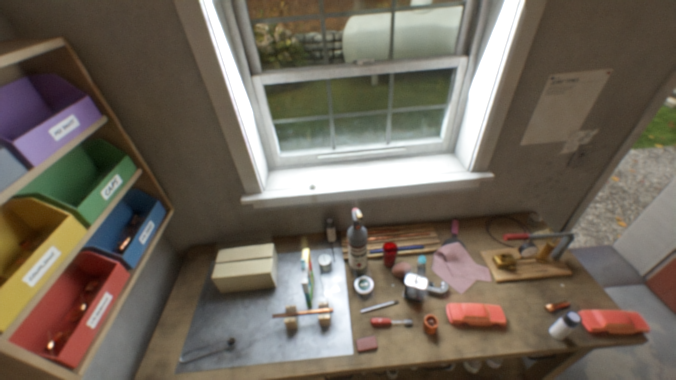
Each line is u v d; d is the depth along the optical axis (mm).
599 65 931
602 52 904
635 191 2635
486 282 1099
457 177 1154
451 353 917
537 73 932
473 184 1216
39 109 768
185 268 1241
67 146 716
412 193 1243
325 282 1142
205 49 798
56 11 732
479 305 978
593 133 1105
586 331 944
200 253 1300
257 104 1073
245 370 918
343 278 1150
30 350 693
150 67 833
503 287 1079
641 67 947
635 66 943
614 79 967
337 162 1279
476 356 906
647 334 1709
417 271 1123
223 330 1020
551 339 931
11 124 698
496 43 906
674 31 880
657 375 1553
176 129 965
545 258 1112
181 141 996
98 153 907
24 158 619
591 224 2371
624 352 1644
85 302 774
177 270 1365
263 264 1094
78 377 674
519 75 915
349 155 1246
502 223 1322
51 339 700
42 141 655
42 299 730
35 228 725
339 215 1300
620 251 2126
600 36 872
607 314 929
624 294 1902
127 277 869
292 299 1094
